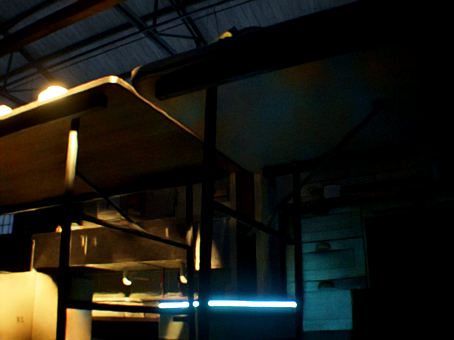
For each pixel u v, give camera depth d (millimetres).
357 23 820
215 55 936
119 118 1253
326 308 2580
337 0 8542
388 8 783
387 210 2591
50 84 11609
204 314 837
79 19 3502
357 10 808
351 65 960
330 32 848
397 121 1230
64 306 1012
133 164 1614
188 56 964
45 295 1458
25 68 10996
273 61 905
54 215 14444
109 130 1329
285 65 901
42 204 2078
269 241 2135
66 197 1103
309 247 2734
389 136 1331
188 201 1662
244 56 929
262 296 2056
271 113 1184
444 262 888
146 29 7546
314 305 2618
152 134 1362
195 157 1553
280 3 8780
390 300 909
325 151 1447
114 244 3374
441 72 979
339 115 1196
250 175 2308
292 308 1977
